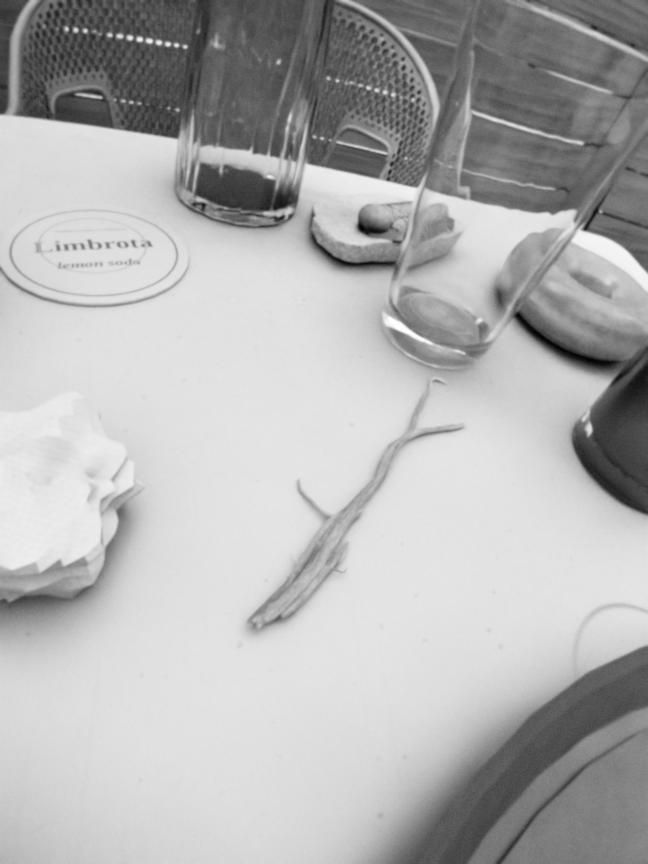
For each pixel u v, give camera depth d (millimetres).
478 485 213
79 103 993
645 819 132
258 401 213
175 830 113
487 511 205
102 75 715
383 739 139
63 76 661
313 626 156
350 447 209
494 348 286
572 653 171
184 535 166
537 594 184
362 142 1119
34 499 124
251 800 121
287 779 127
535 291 290
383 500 195
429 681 153
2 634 132
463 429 234
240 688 139
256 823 118
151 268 253
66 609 141
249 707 137
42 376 194
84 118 1017
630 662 150
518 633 171
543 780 137
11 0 821
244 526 173
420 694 150
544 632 174
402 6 914
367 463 206
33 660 130
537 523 207
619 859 123
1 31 862
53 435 132
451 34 958
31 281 225
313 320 261
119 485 149
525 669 163
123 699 130
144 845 109
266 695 140
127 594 148
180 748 125
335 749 134
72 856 103
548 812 129
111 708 127
